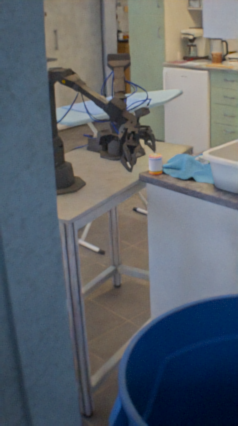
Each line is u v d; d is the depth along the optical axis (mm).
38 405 730
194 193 1858
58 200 1898
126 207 4065
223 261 1830
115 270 2874
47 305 734
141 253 3327
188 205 1897
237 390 1449
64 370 781
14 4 627
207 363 1409
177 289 2024
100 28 6623
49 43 6082
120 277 2923
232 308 1405
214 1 1649
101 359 2313
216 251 1844
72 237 1754
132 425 1028
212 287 1891
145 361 1268
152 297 2139
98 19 6576
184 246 1951
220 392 1444
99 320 2617
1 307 667
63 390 783
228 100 4816
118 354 2137
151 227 2058
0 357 670
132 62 5588
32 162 684
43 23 676
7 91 632
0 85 621
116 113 1866
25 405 716
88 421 1927
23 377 700
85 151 2490
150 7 5260
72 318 1834
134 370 1208
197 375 1403
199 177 1968
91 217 1845
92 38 6551
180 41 5387
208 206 1831
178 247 1974
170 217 1973
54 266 742
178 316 1349
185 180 1952
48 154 711
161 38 5239
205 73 4893
